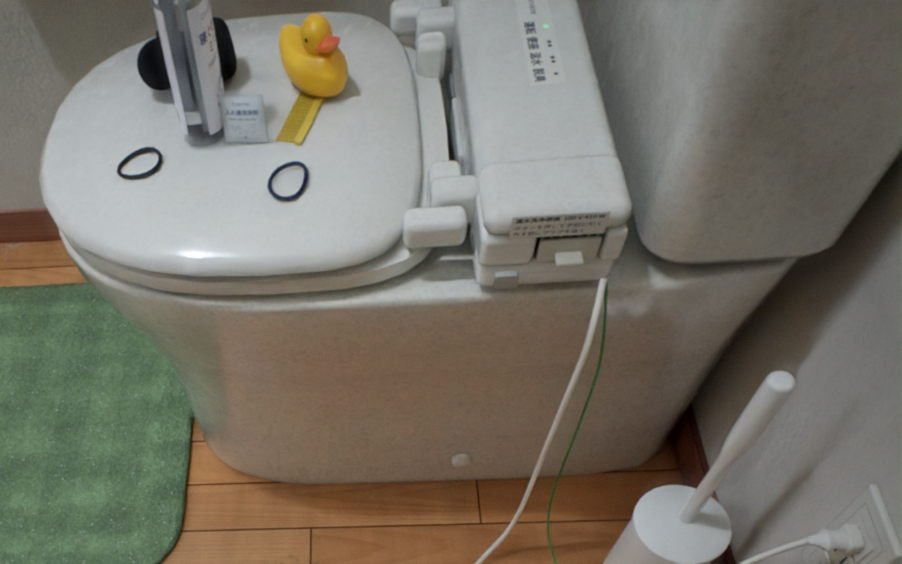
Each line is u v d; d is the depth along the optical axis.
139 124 0.760
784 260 0.682
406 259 0.688
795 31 0.495
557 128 0.655
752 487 0.863
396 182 0.696
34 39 1.075
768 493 0.830
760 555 0.696
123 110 0.774
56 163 0.750
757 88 0.528
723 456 0.731
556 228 0.621
